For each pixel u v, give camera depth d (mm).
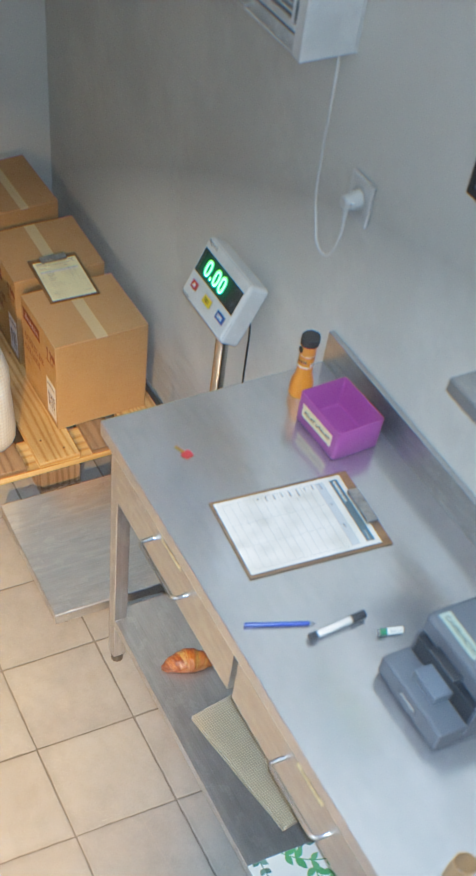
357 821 1712
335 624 1920
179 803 2707
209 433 2224
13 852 2619
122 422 2238
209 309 2525
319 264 2278
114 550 2547
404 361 2102
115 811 2690
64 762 2768
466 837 1700
